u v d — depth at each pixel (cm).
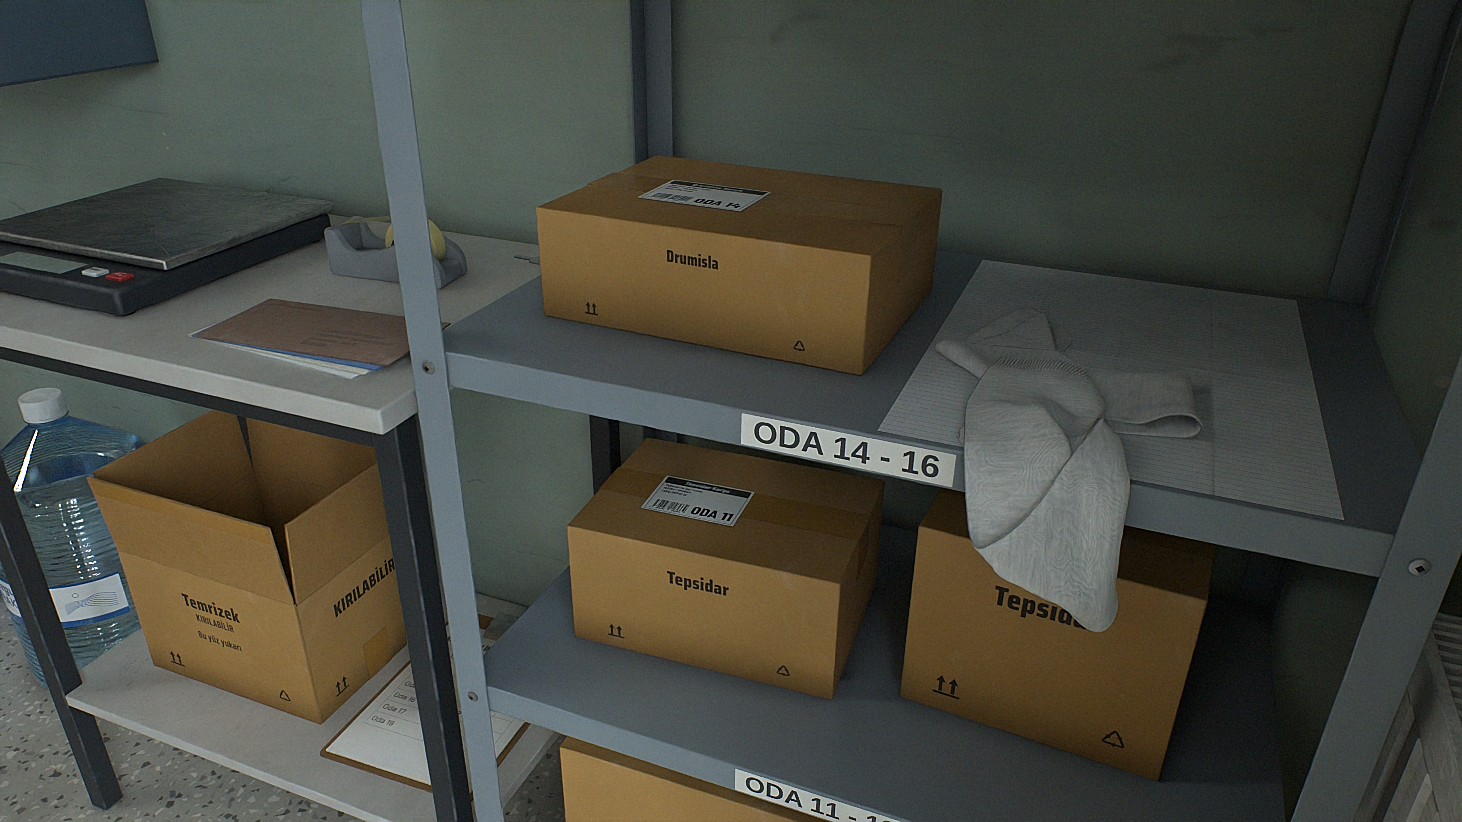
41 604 134.8
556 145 126.2
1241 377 82.5
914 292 93.0
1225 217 100.8
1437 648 70.1
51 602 136.0
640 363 83.9
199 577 132.4
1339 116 93.7
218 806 151.3
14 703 169.9
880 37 106.2
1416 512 61.0
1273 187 98.1
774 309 82.8
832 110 111.3
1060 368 79.5
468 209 135.3
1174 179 101.1
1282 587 109.3
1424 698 68.4
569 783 110.5
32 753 160.2
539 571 158.9
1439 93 86.1
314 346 99.4
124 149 155.0
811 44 109.2
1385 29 89.6
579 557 103.7
